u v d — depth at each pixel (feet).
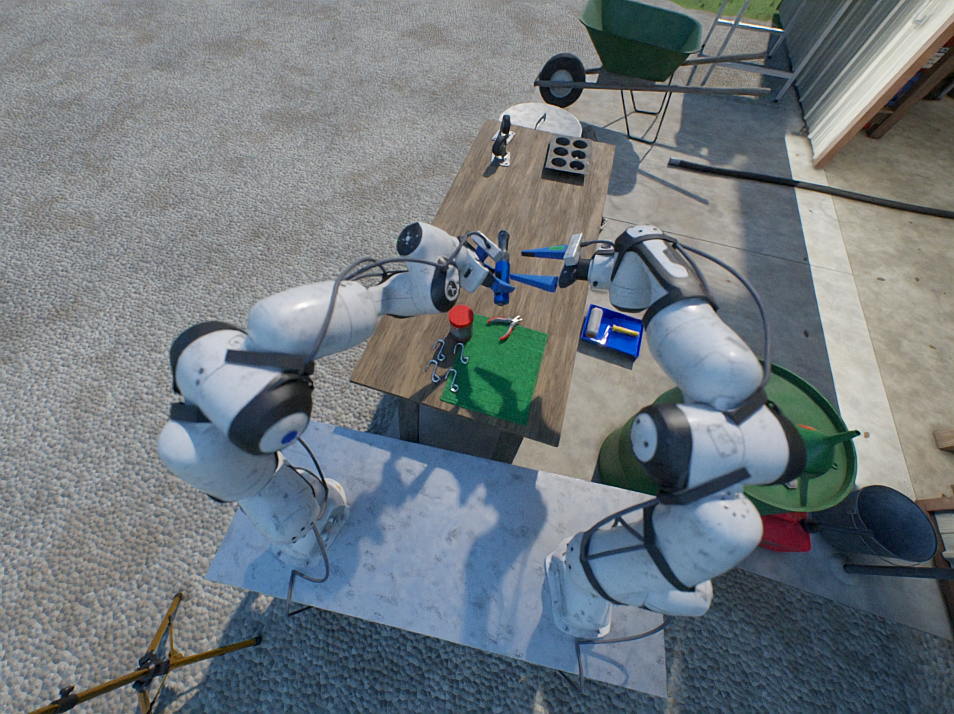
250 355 1.506
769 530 4.682
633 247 2.285
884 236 8.354
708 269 7.677
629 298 2.491
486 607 3.008
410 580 3.080
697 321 1.768
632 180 9.047
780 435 1.547
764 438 1.526
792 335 6.924
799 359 6.669
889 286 7.616
